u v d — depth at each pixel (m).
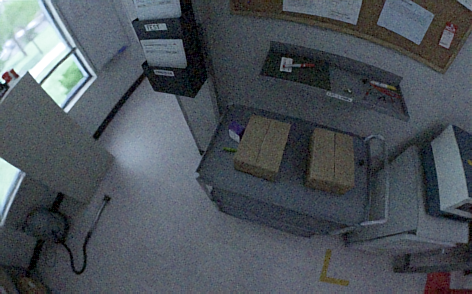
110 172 1.833
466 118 0.471
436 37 0.348
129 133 2.086
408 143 0.822
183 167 1.791
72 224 1.539
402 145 0.859
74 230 1.504
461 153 0.419
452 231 0.479
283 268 1.254
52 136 1.144
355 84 0.633
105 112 2.119
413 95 0.597
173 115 2.154
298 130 0.886
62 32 1.216
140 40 0.695
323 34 0.602
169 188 1.690
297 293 1.135
